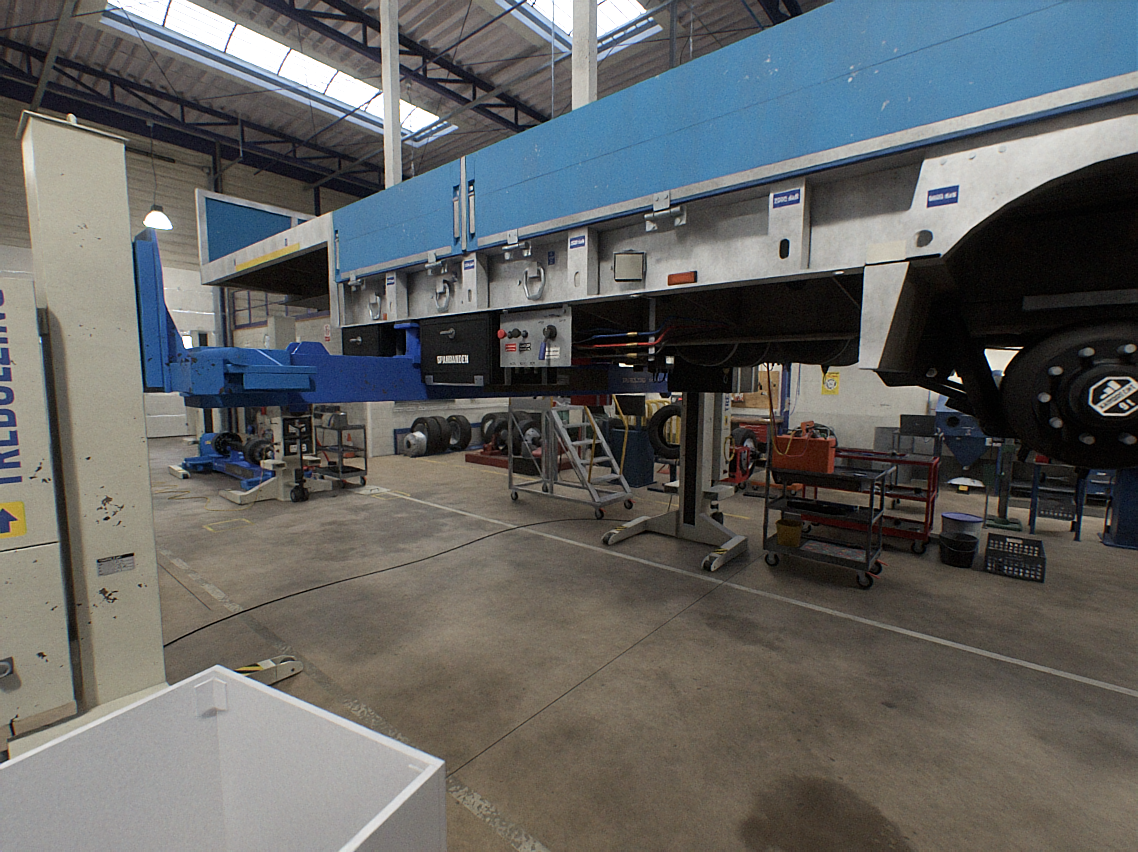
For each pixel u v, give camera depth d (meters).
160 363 1.833
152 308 1.805
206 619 3.575
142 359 1.830
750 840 1.892
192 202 14.157
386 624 3.522
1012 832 1.933
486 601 3.896
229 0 9.013
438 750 2.336
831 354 2.292
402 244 2.642
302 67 11.964
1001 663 3.091
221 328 14.862
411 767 1.084
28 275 11.863
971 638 3.389
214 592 4.021
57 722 1.688
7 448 1.525
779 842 1.884
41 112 11.907
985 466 5.872
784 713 2.613
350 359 2.432
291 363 2.233
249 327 14.211
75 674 1.869
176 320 14.018
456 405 12.413
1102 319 1.318
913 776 2.203
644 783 2.154
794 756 2.315
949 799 2.084
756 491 7.801
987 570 4.560
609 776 2.191
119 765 1.222
